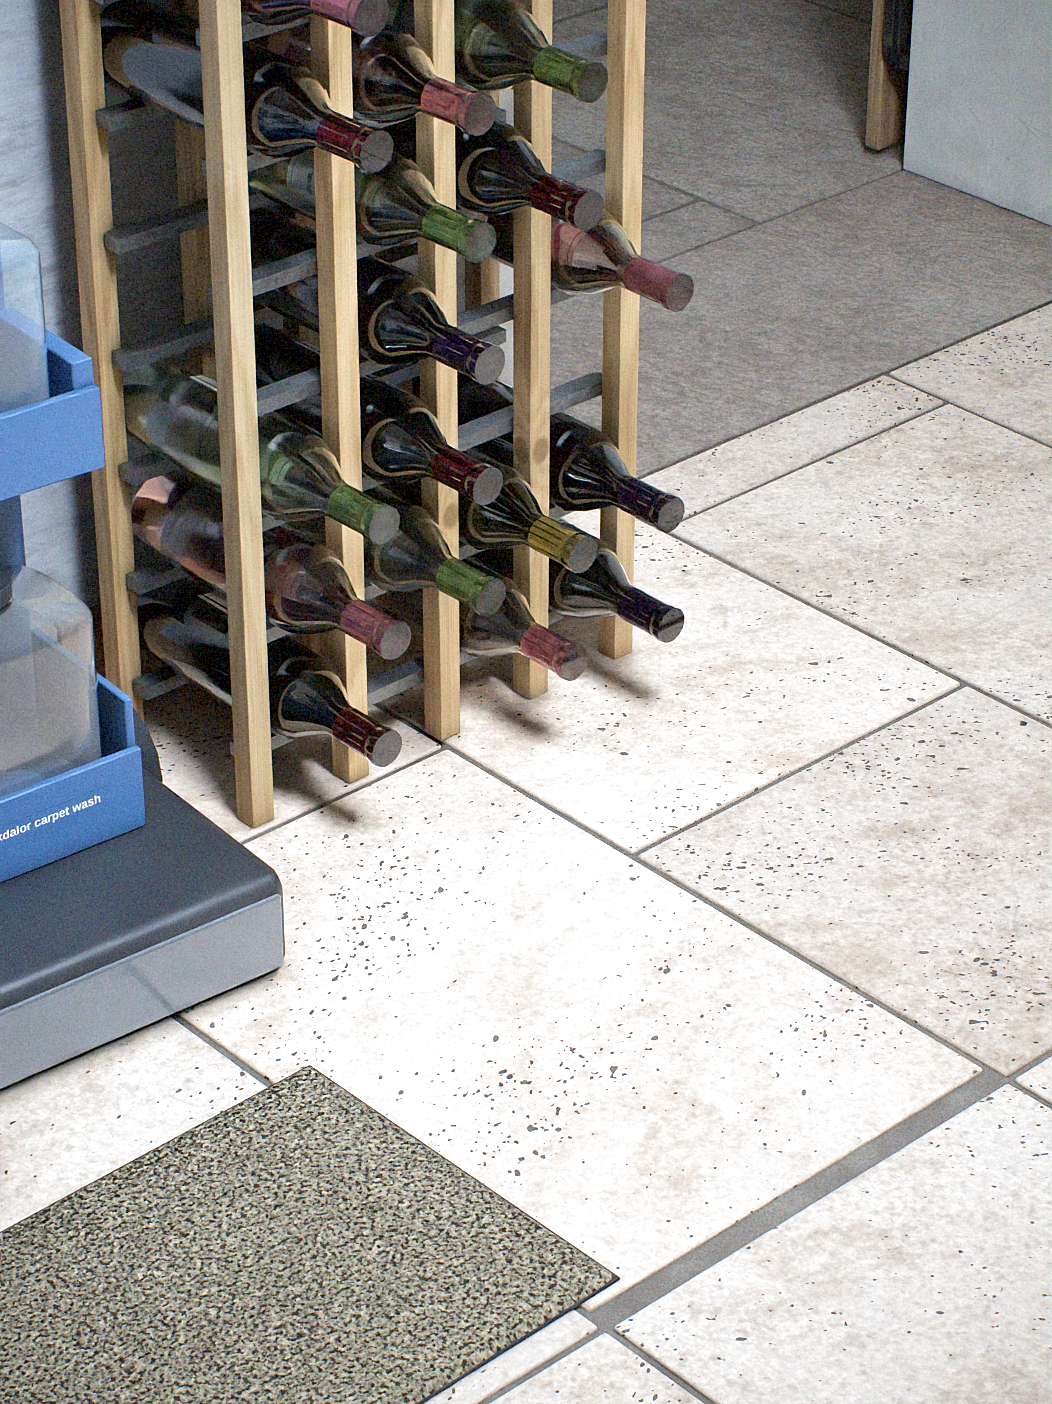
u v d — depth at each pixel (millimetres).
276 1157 2426
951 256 3770
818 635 3066
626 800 2835
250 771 2769
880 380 3506
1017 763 2884
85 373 2464
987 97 3843
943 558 3186
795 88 4198
